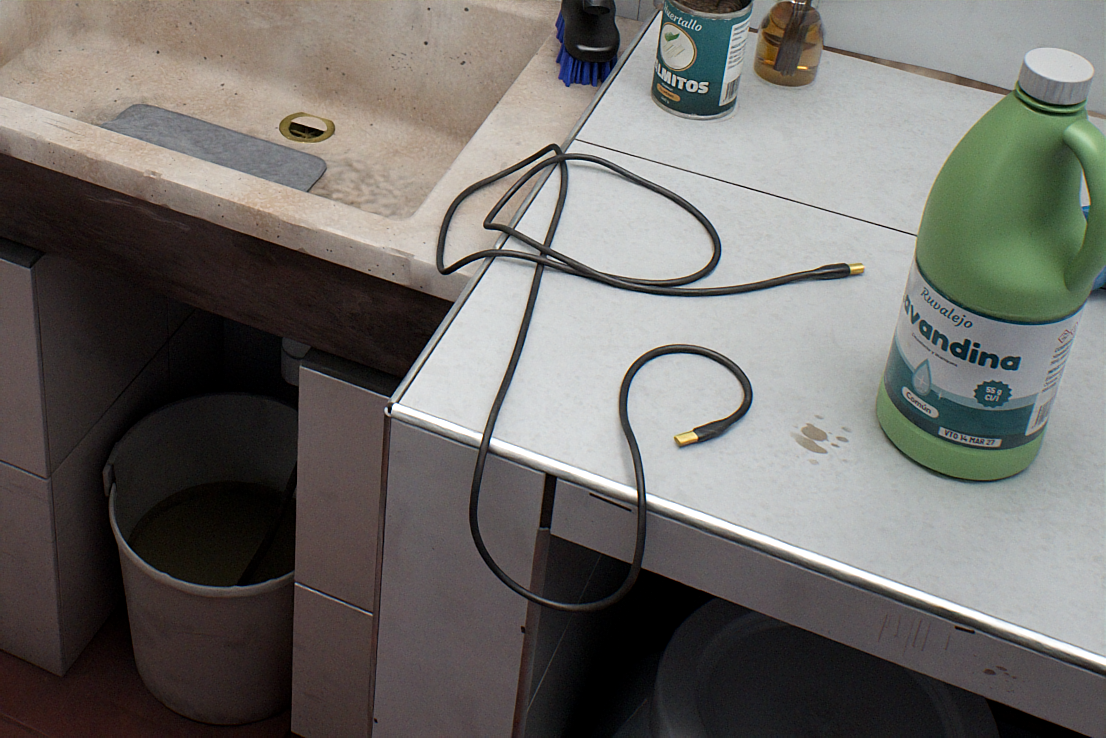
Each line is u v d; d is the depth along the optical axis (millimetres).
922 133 1544
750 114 1567
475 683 1327
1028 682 1084
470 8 1866
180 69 2071
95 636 2210
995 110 1097
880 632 1120
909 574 1112
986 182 1086
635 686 1549
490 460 1211
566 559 1315
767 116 1564
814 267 1379
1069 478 1186
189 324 2232
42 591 2085
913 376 1171
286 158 1917
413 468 1251
